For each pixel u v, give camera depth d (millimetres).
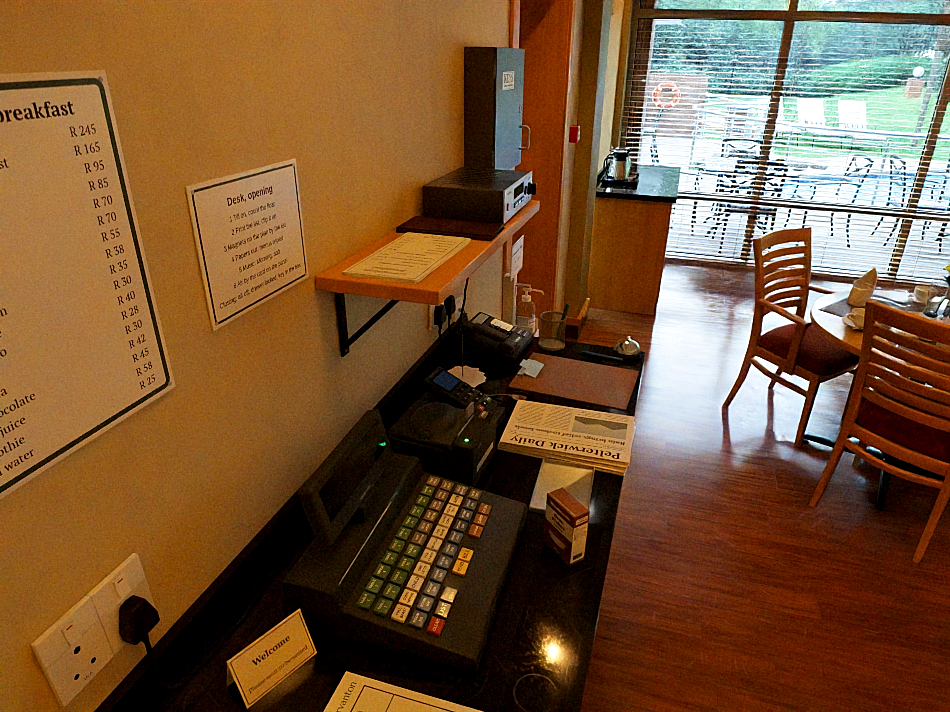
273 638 868
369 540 1007
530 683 878
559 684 877
